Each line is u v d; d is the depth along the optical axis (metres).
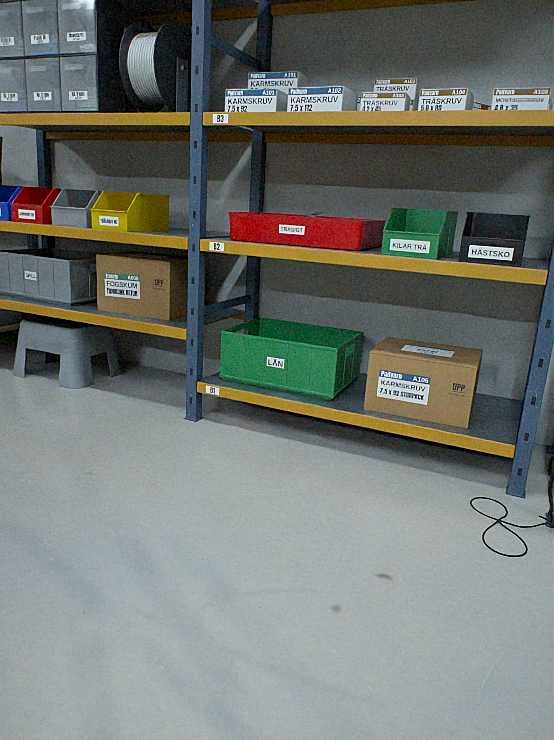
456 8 1.748
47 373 2.371
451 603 1.119
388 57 1.858
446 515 1.443
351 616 1.067
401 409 1.699
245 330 2.257
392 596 1.129
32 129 2.515
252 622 1.037
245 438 1.839
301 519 1.386
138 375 2.416
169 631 1.004
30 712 0.833
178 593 1.102
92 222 1.966
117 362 2.396
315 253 1.643
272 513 1.405
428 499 1.518
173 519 1.353
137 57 1.782
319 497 1.495
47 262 2.144
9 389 2.158
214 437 1.833
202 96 1.677
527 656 0.995
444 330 1.982
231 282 2.282
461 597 1.138
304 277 2.150
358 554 1.259
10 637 0.970
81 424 1.873
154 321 1.975
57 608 1.043
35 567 1.153
